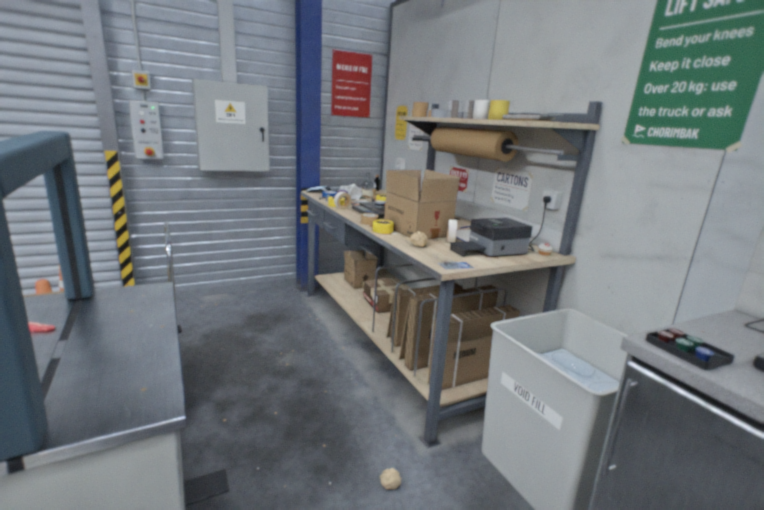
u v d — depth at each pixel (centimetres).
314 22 315.2
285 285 383.2
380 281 321.3
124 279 313.6
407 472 189.6
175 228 328.4
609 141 191.7
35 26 257.6
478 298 240.2
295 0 318.9
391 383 251.8
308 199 328.0
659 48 170.7
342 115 360.5
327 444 202.6
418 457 198.3
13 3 251.1
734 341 130.7
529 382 169.6
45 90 267.5
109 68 282.9
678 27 164.5
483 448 201.9
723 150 154.7
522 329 196.2
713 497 111.2
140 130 292.9
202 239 339.6
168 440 100.7
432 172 244.2
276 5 315.3
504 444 187.8
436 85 304.1
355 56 351.1
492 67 253.0
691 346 122.5
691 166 163.9
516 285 249.5
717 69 154.5
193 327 302.3
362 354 280.6
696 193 163.1
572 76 205.9
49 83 267.3
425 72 315.1
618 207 190.4
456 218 277.6
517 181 241.7
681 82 164.7
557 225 220.1
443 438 211.1
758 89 145.2
